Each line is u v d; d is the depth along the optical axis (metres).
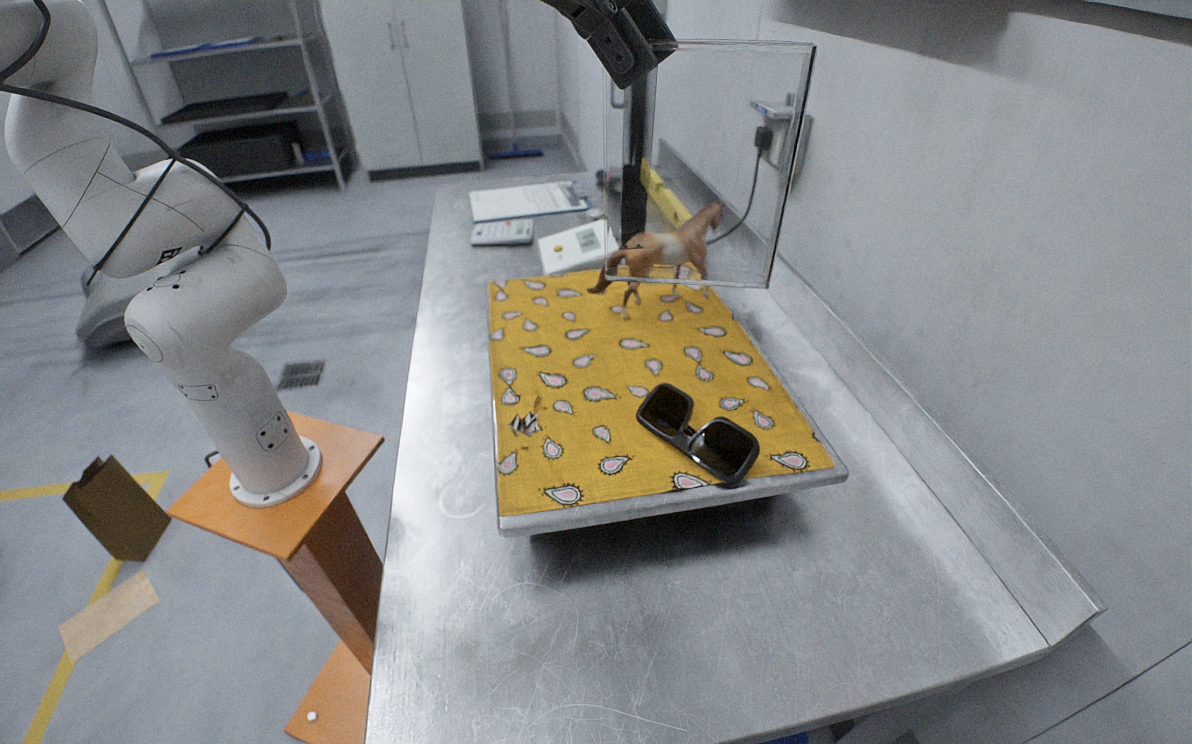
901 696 0.458
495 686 0.478
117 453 1.788
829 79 0.853
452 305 1.003
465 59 3.494
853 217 0.851
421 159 3.875
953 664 0.475
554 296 0.874
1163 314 0.415
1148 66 0.389
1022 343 0.571
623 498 0.554
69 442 1.833
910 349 0.760
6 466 1.738
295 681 1.200
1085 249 0.481
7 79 0.370
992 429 0.628
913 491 0.639
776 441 0.611
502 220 1.313
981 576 0.545
